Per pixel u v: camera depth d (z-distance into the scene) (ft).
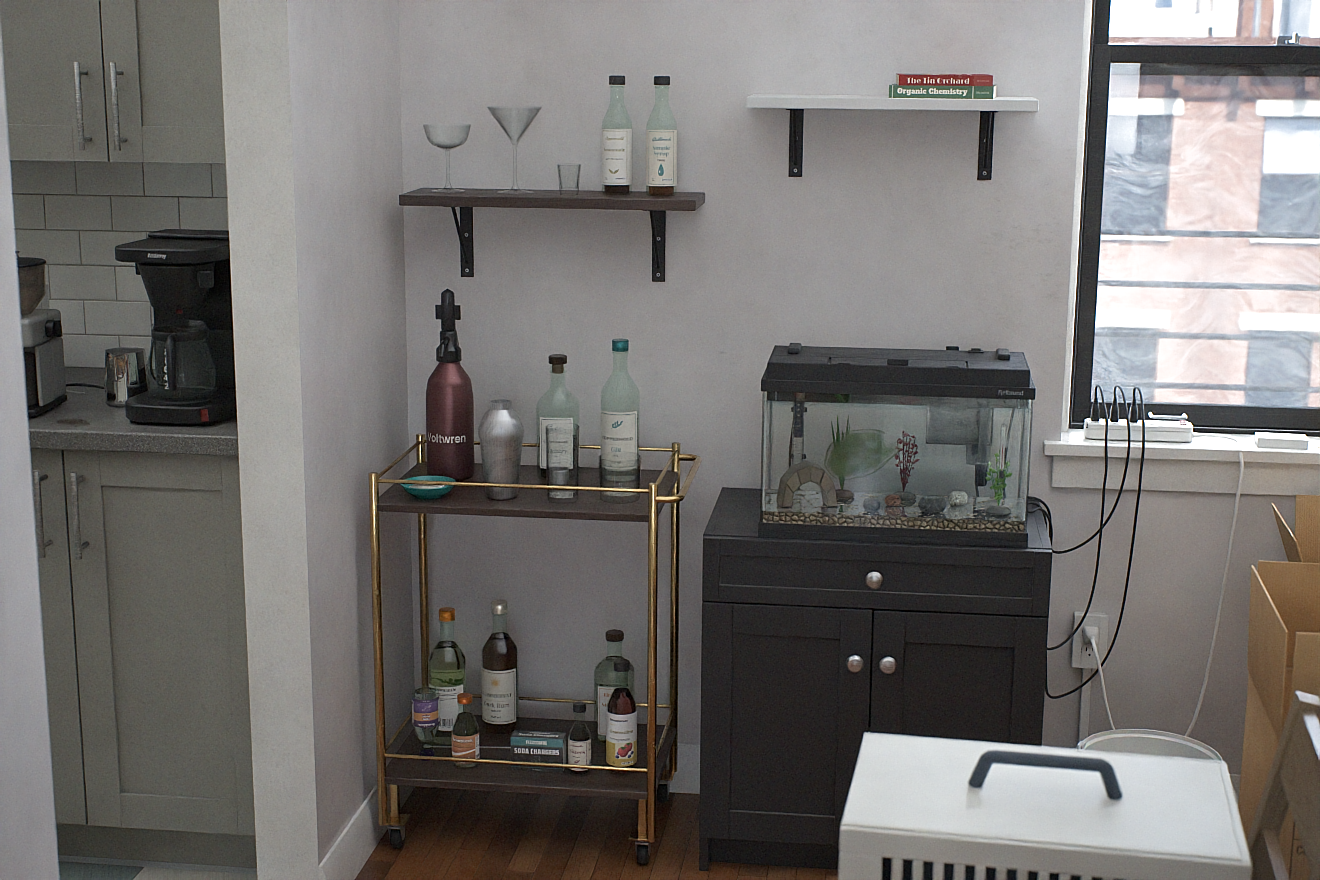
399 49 12.576
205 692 11.663
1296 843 8.521
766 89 12.313
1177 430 12.494
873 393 11.338
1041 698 11.553
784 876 12.111
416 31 12.538
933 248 12.393
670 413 12.878
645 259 12.667
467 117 12.619
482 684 12.966
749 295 12.626
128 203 13.040
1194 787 7.509
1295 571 9.385
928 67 12.144
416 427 13.146
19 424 7.295
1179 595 12.679
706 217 12.550
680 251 12.624
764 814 11.967
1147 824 7.155
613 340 12.312
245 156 10.487
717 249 12.587
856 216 12.415
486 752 12.695
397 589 13.009
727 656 11.767
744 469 12.894
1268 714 8.796
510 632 13.387
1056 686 12.933
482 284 12.857
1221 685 12.776
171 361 11.214
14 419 7.252
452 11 12.477
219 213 12.967
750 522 11.964
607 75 12.432
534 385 12.964
